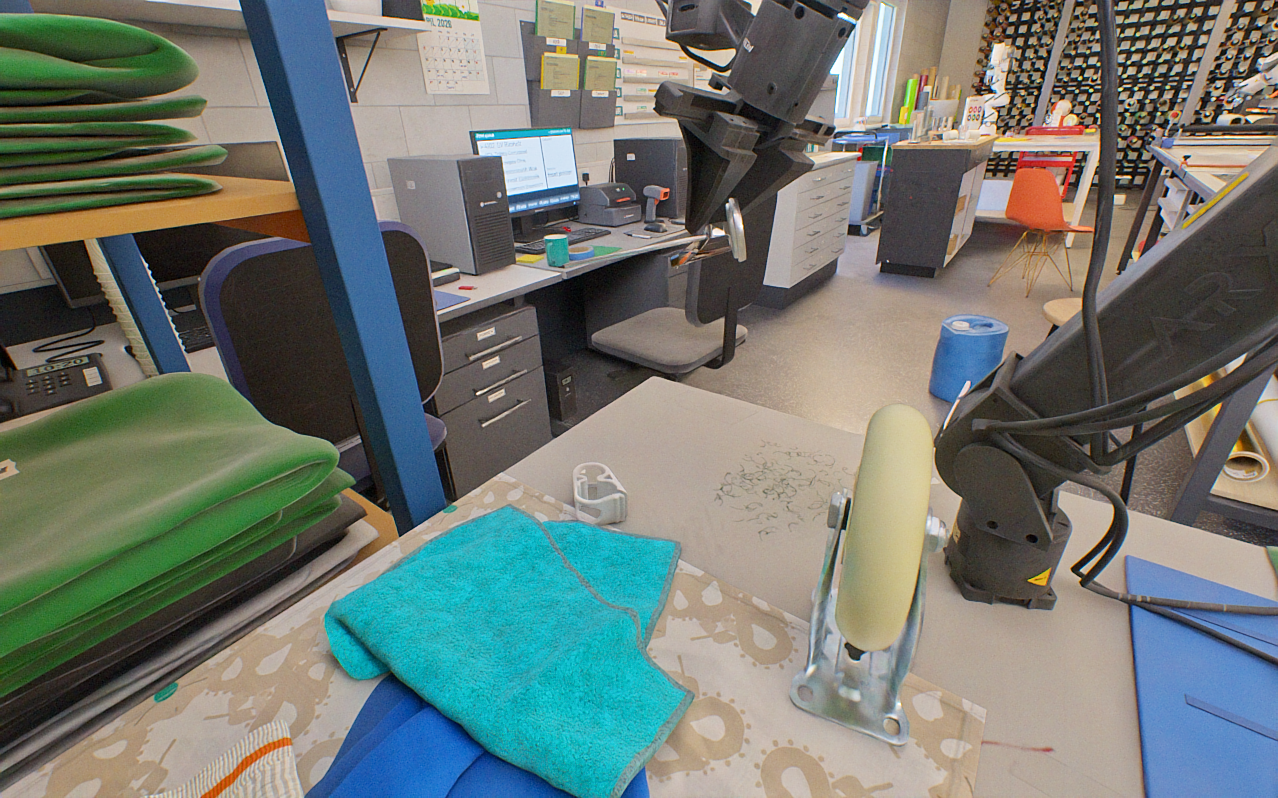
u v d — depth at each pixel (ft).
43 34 0.921
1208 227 0.778
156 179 1.088
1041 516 1.006
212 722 0.993
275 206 1.182
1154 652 1.042
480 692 0.904
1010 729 0.938
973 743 0.917
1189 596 1.156
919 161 12.810
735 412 1.962
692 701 0.997
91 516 1.343
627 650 1.009
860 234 18.673
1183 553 1.286
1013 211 12.127
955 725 0.944
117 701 1.254
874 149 19.574
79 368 3.563
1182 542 1.318
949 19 27.456
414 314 3.989
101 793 0.892
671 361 5.885
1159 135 11.646
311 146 1.107
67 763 0.937
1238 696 0.960
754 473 1.627
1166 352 0.847
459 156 5.730
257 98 5.335
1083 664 1.042
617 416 1.964
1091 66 24.967
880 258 14.131
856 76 19.520
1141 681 0.991
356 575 1.307
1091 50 24.826
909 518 0.732
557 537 1.356
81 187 1.010
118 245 2.560
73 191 1.003
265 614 1.517
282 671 1.081
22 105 1.104
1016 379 1.015
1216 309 0.795
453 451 5.346
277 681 1.062
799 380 8.742
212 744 0.957
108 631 1.230
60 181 1.061
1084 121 25.925
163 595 1.313
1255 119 16.568
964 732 0.933
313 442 1.563
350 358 1.359
